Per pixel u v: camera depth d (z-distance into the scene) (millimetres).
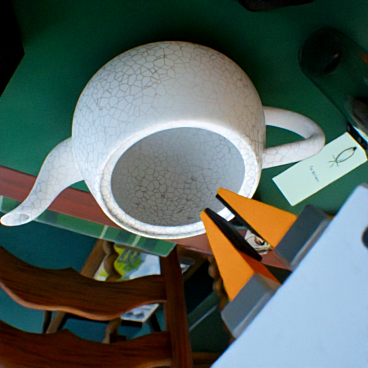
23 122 246
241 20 223
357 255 73
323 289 76
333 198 361
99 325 1332
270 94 265
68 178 226
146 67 182
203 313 1450
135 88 178
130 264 1123
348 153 319
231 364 84
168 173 286
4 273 502
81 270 1150
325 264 79
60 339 493
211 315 1335
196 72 182
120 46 222
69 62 223
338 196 360
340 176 338
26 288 512
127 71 185
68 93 238
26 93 232
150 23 215
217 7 215
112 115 179
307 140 208
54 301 528
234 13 219
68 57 221
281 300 83
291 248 97
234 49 236
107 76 190
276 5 195
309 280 80
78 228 584
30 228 1275
